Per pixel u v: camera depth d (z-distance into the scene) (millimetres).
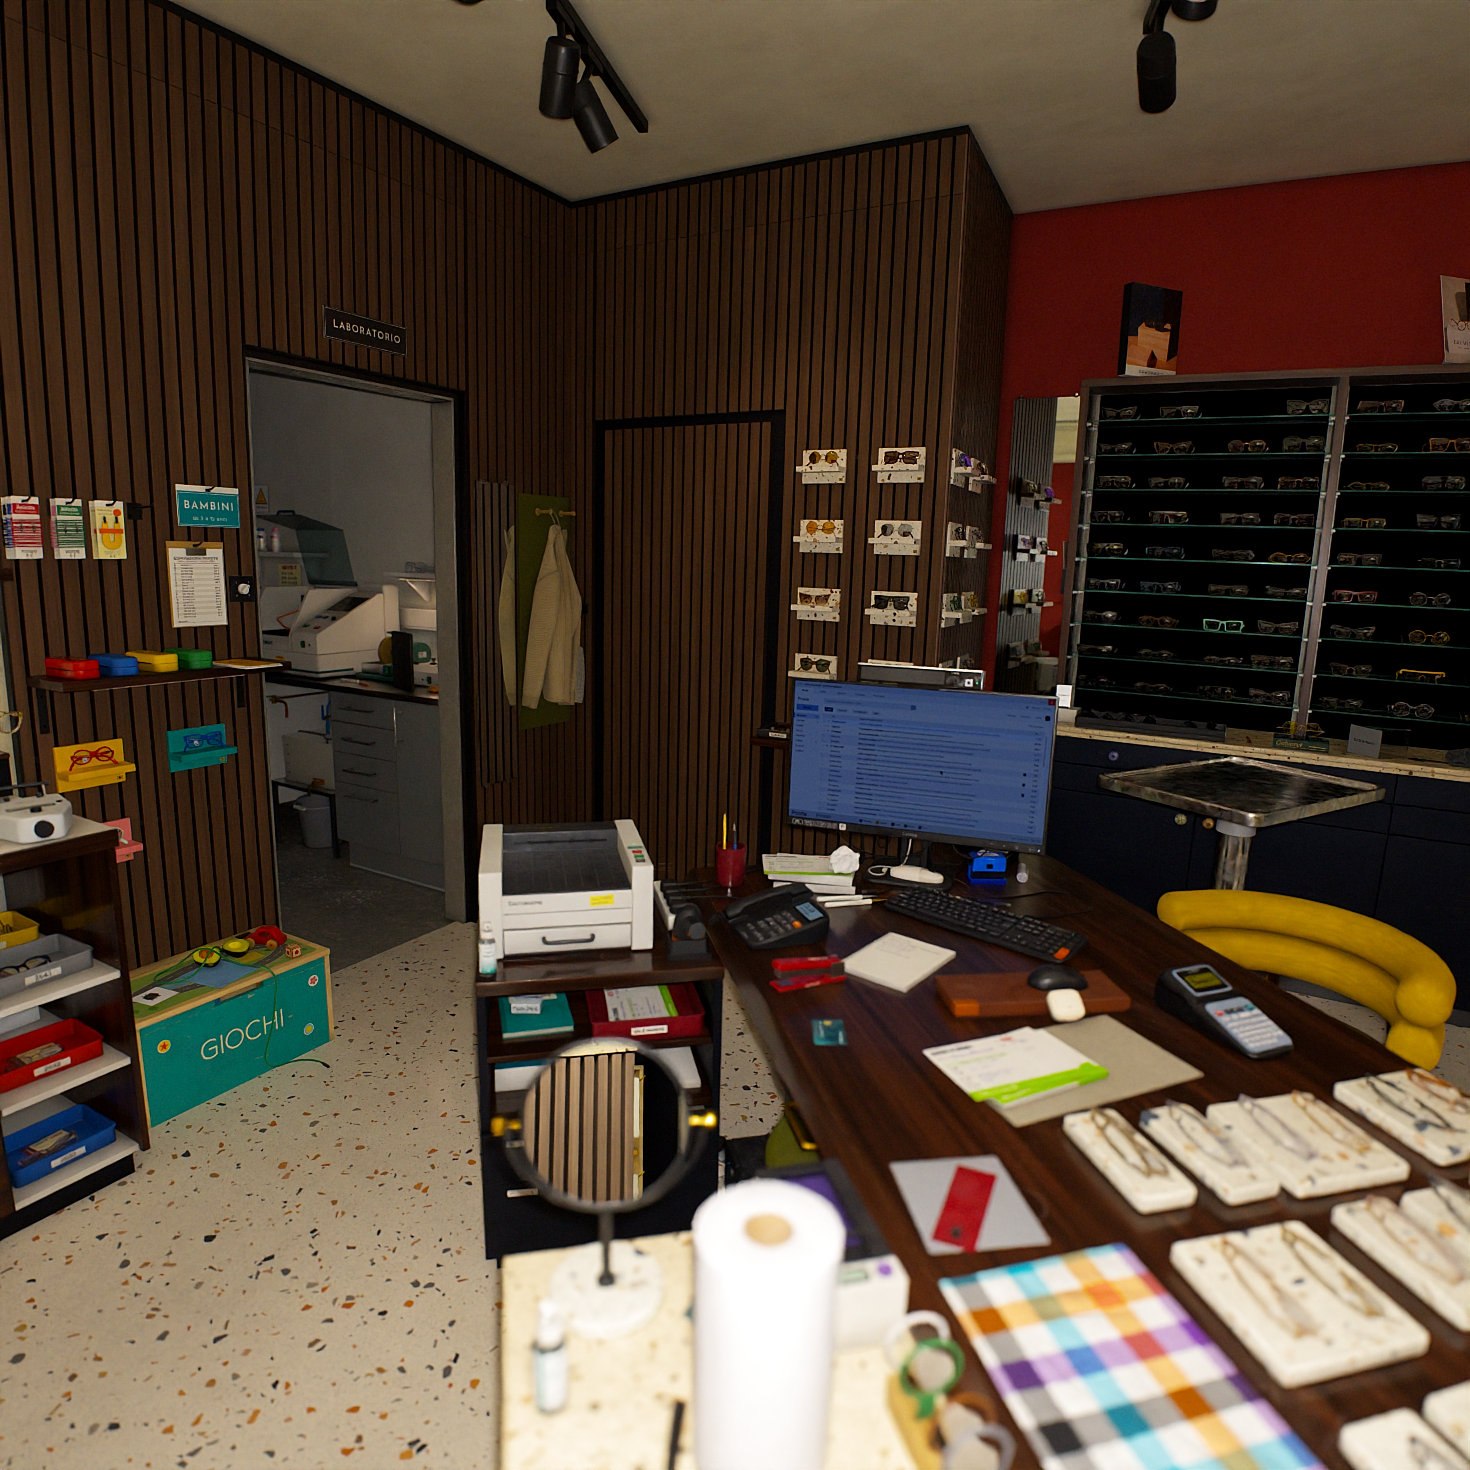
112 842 2043
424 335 3315
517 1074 1999
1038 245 3836
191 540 2678
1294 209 3379
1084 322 3795
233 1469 1511
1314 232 3360
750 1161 1930
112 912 2086
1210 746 3390
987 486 3926
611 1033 1952
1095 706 3966
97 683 2314
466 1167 2335
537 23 2539
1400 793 3148
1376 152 3095
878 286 3326
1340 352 3379
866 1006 1667
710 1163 2007
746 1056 2917
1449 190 3143
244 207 2683
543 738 4143
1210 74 2669
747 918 1996
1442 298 3019
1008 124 3059
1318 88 2704
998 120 3034
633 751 4143
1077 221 3749
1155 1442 823
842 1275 933
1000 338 3867
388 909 4011
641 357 3828
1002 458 4039
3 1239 1996
